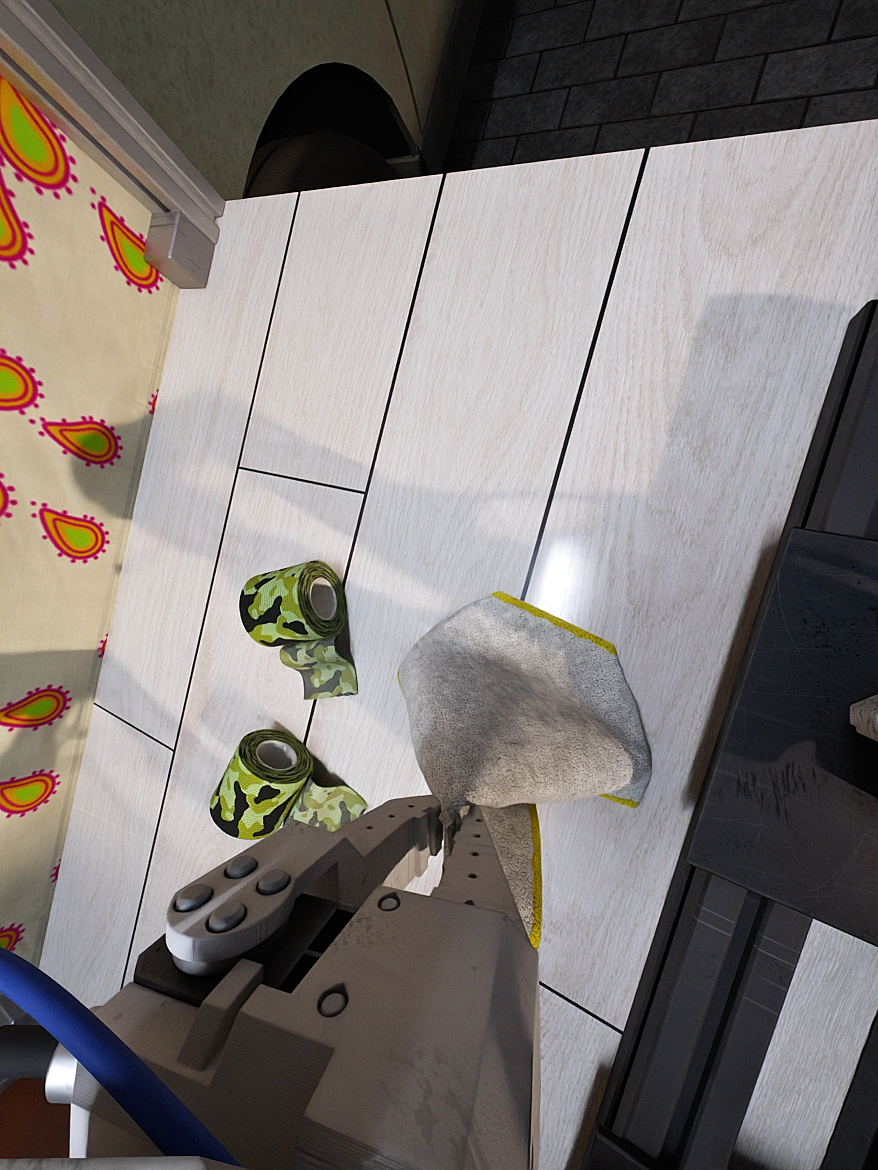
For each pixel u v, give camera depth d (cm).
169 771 36.6
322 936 7.6
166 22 35.7
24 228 28.2
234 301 35.5
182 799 35.9
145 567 38.7
